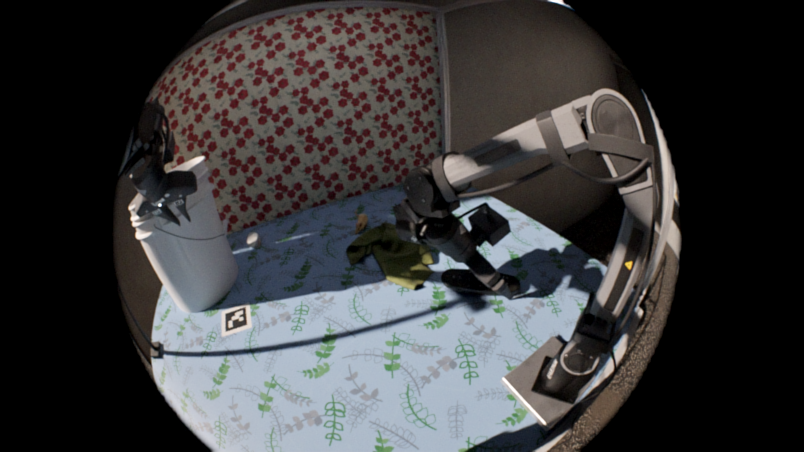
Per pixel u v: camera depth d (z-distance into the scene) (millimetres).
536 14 958
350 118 886
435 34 837
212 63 523
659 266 1488
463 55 990
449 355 422
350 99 849
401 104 950
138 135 101
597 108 132
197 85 534
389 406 343
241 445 230
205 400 294
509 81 1168
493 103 1199
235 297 567
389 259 640
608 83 1685
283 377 385
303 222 890
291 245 766
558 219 2131
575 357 232
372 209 935
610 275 193
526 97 1274
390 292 575
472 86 1098
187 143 623
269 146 799
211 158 704
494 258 648
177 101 512
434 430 299
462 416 314
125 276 622
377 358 428
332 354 436
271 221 919
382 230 776
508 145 235
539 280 557
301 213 954
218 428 243
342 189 1017
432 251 696
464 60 1006
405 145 1050
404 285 581
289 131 807
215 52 501
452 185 321
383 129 968
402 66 865
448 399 346
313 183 946
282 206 928
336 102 835
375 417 326
